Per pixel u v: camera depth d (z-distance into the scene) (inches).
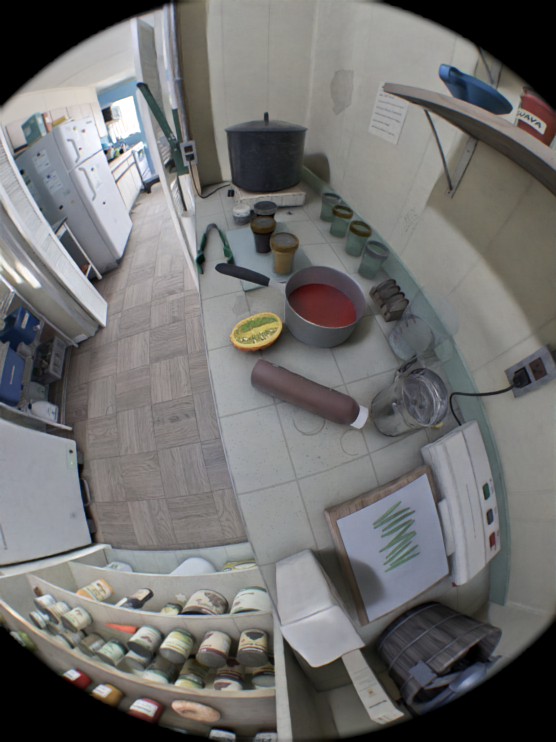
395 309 19.52
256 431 16.14
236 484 14.50
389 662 4.46
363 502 12.76
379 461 15.25
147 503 41.56
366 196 22.63
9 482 16.70
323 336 17.06
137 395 52.50
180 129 19.20
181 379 54.77
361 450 15.63
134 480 43.57
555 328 6.62
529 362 8.66
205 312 20.38
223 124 23.01
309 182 33.23
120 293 67.26
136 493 42.27
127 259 75.41
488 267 11.31
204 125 22.20
